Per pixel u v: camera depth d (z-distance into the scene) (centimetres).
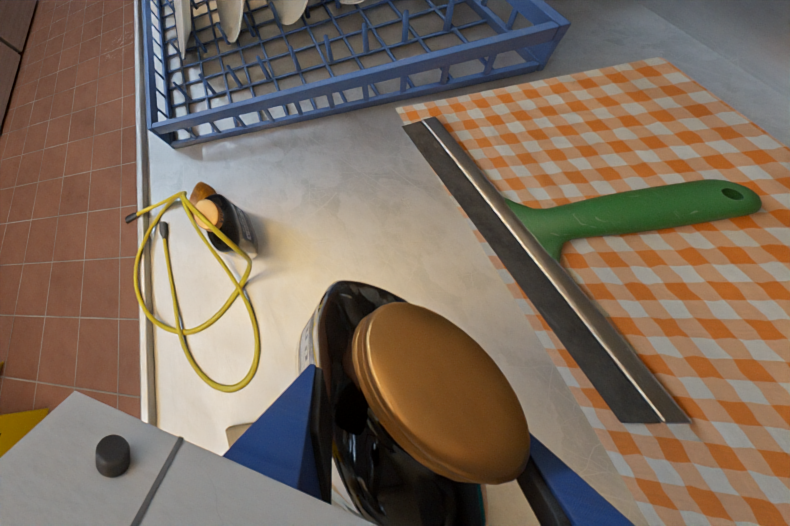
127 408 110.0
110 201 158.2
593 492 6.6
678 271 27.1
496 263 32.4
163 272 48.2
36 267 159.5
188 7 55.8
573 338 27.6
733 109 30.1
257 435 8.1
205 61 65.8
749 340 24.2
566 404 26.6
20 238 174.8
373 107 45.8
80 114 204.6
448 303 32.6
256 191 47.7
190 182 53.7
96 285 138.9
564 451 25.6
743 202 26.2
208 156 54.6
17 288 158.6
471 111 39.8
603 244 29.7
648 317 26.7
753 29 29.3
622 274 28.4
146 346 42.8
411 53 47.0
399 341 8.7
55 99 226.9
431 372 8.2
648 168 30.7
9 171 210.1
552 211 31.3
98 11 261.7
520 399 27.7
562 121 35.4
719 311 25.3
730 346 24.4
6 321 151.8
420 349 8.5
